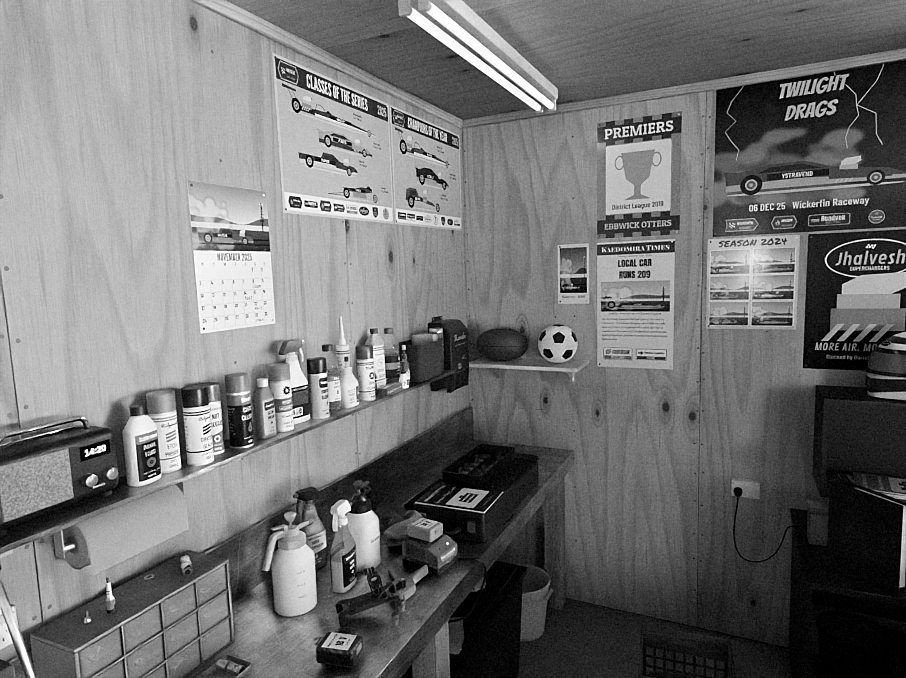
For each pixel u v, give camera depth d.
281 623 1.666
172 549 1.613
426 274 2.870
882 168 2.417
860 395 2.383
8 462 1.154
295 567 1.679
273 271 1.931
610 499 3.078
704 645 2.438
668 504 2.952
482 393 3.325
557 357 2.901
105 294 1.426
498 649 2.400
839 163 2.476
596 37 2.085
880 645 2.632
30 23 1.271
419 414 2.840
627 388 2.969
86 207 1.382
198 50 1.652
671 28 2.032
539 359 3.112
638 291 2.887
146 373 1.528
